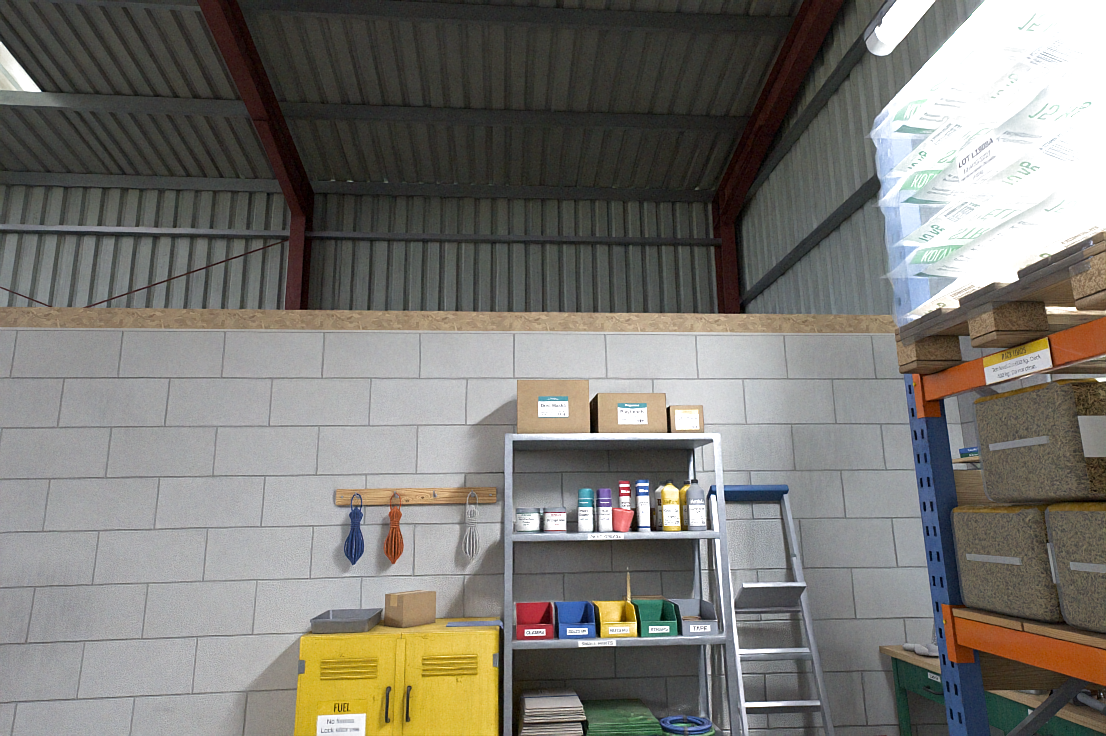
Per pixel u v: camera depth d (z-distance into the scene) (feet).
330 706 9.900
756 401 12.847
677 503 10.882
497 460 12.264
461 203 28.374
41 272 26.395
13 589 11.272
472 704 10.045
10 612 11.201
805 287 22.103
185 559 11.548
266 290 26.996
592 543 12.093
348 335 12.523
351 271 27.335
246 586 11.532
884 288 17.707
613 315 12.981
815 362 13.091
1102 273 4.949
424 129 25.446
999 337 5.984
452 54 22.403
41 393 11.922
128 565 11.466
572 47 22.279
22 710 10.935
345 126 25.212
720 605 11.498
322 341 12.465
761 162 25.918
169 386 12.102
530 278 27.907
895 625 12.202
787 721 11.739
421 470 12.129
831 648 12.038
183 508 11.709
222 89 23.519
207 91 23.586
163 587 11.436
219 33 19.515
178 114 23.835
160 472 11.800
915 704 11.956
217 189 27.485
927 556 7.458
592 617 10.595
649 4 20.930
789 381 12.975
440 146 26.288
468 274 27.653
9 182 26.913
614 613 11.216
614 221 28.602
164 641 11.274
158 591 11.419
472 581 11.813
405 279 27.494
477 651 10.195
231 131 25.328
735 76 23.581
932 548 7.372
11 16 20.867
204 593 11.463
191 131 25.279
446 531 11.949
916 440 7.648
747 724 11.681
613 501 12.270
